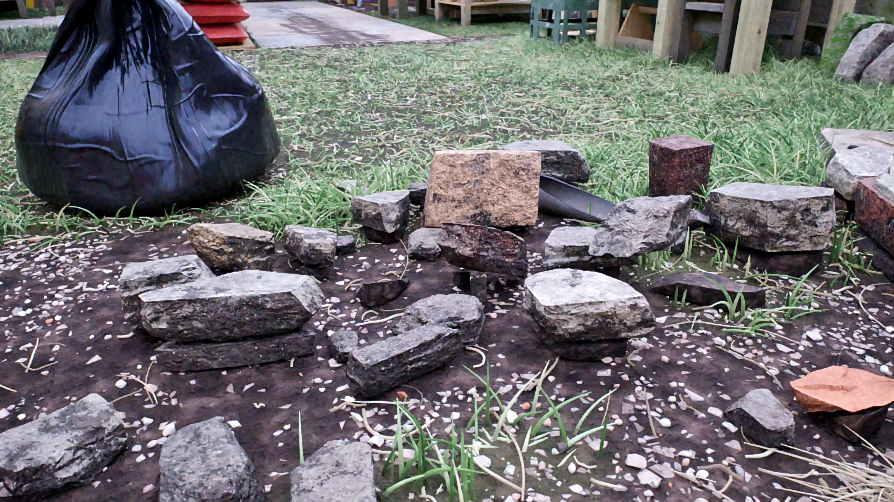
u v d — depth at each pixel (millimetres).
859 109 1409
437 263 782
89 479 452
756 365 582
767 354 596
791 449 480
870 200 777
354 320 663
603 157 1098
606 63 2215
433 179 831
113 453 469
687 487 444
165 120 928
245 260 733
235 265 730
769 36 2400
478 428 507
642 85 1876
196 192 928
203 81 937
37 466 430
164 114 931
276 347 585
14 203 985
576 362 590
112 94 915
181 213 947
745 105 1579
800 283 662
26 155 905
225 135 951
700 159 900
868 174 835
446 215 836
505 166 825
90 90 901
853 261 776
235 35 2820
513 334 634
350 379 540
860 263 771
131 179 909
